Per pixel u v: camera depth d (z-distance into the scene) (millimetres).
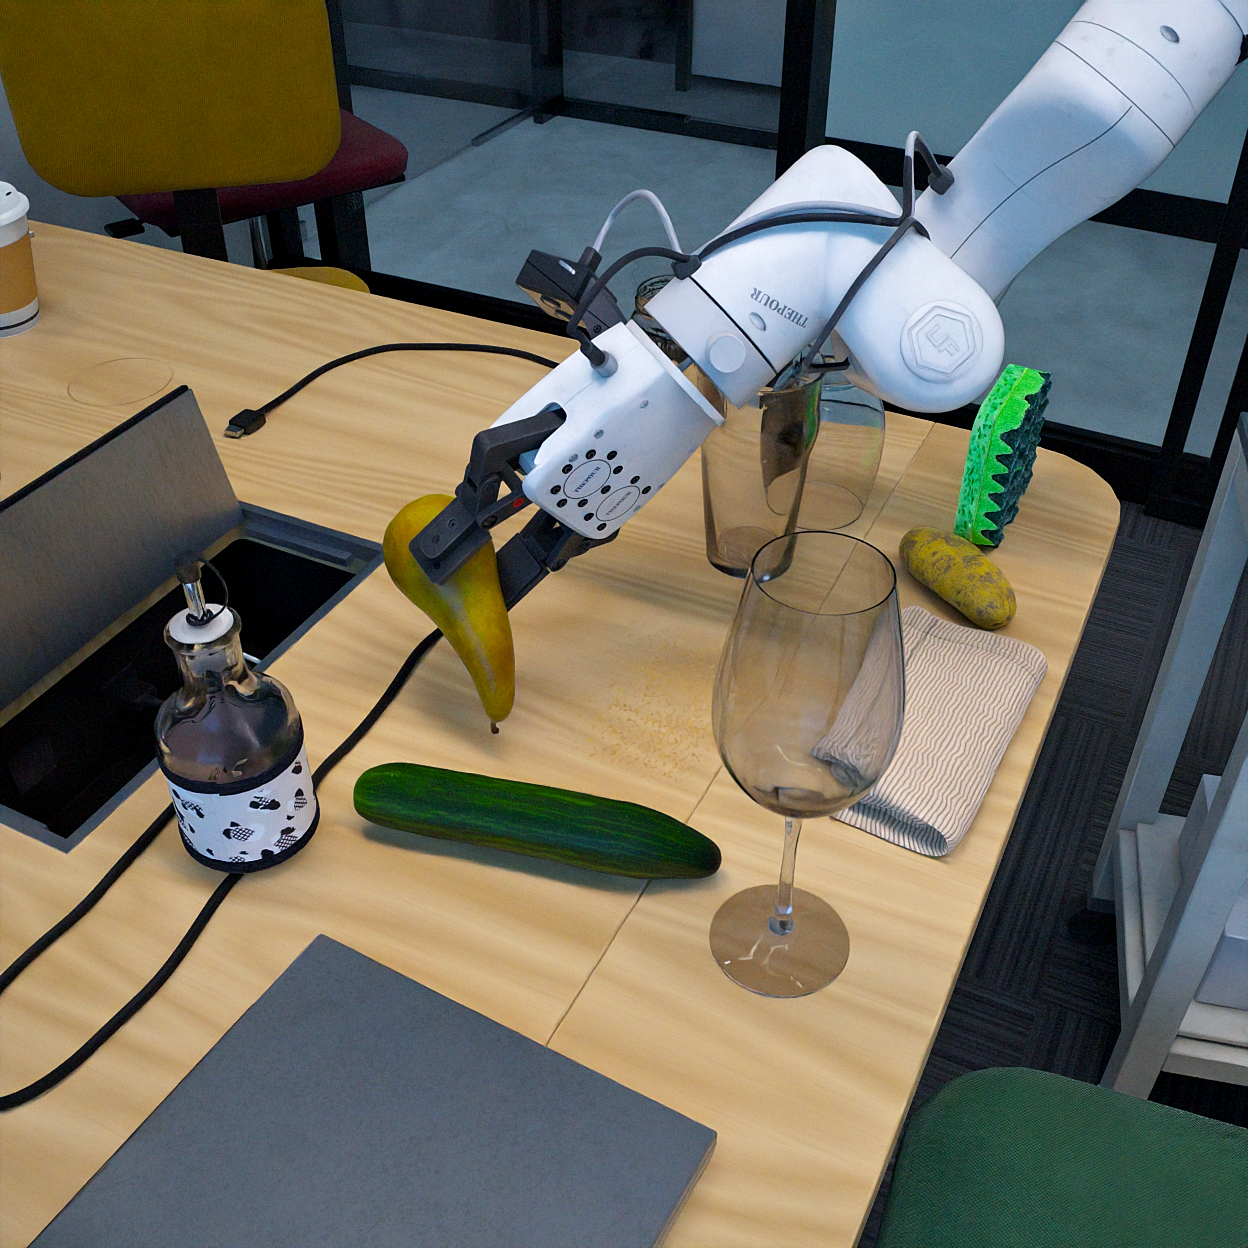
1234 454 1164
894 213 672
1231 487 1170
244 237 2814
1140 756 1376
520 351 1153
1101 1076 1431
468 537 707
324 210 2774
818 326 697
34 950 650
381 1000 615
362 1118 567
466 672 825
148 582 897
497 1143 558
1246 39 655
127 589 882
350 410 1084
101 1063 606
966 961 1554
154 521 897
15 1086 596
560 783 750
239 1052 592
